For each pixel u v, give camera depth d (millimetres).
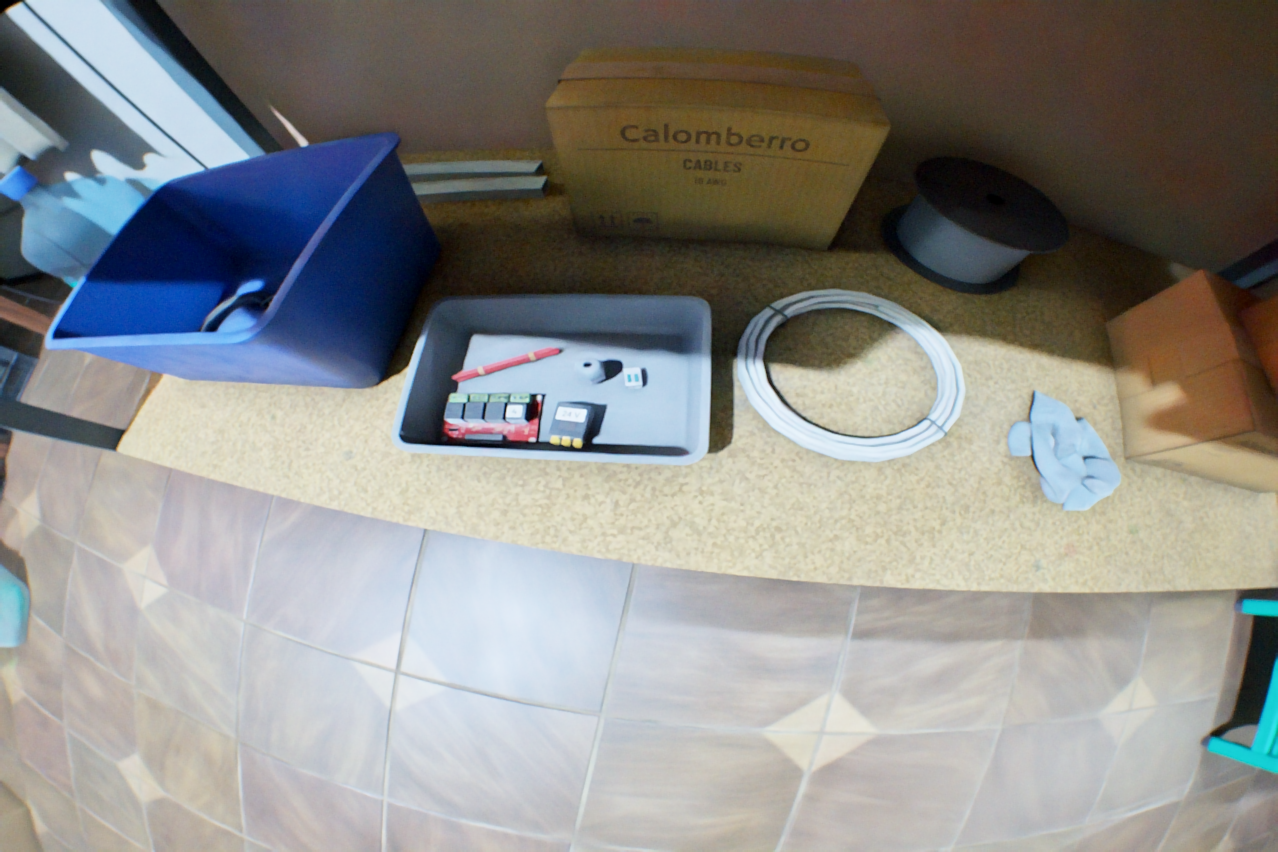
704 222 413
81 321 278
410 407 346
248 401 401
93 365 716
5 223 569
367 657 531
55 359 734
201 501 606
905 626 535
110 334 313
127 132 400
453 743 491
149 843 359
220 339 231
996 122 363
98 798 382
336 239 278
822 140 285
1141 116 273
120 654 509
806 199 361
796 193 355
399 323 405
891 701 500
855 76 287
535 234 455
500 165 476
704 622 547
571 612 554
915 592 549
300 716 496
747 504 360
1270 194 273
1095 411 378
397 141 290
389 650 535
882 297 421
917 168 366
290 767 463
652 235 442
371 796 454
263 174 322
